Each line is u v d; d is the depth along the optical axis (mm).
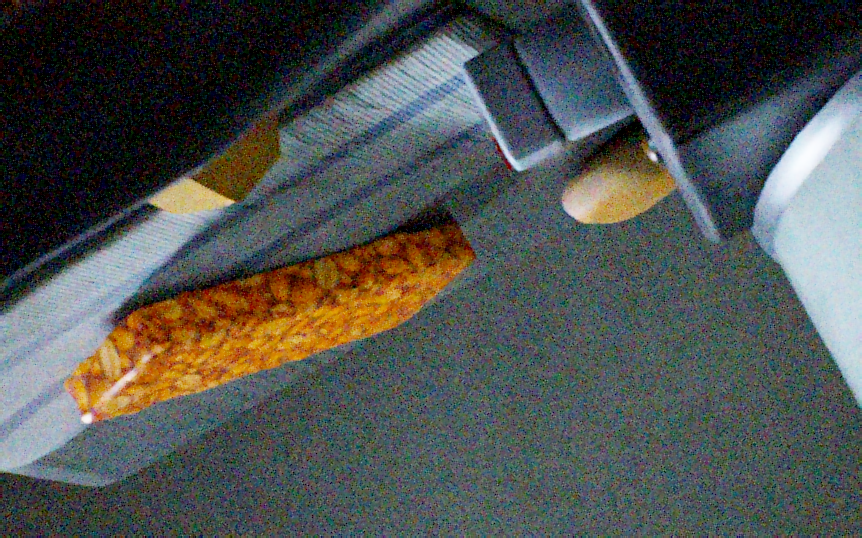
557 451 1415
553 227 669
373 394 1453
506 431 1426
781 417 1381
